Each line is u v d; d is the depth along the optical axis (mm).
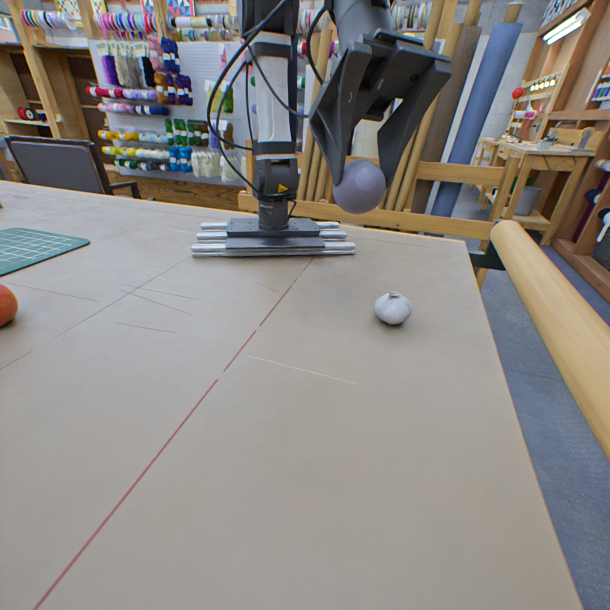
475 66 6551
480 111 1658
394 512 254
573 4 4596
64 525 239
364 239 796
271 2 547
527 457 300
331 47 2576
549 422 1488
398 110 366
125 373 373
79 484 264
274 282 582
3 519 243
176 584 212
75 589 210
